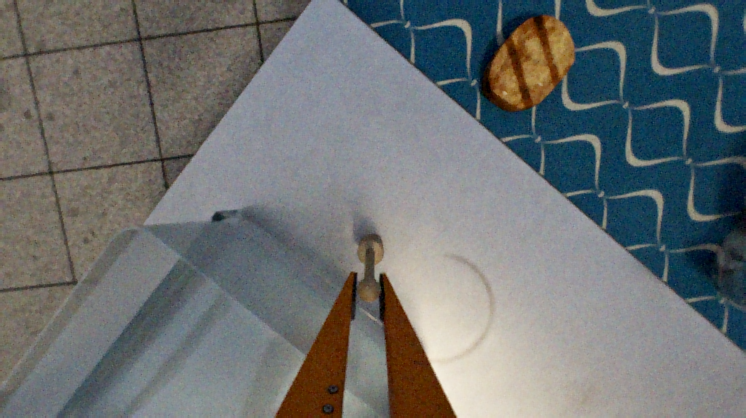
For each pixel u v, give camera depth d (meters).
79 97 1.130
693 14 0.246
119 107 1.130
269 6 1.083
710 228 0.262
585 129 0.257
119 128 1.138
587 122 0.256
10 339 1.231
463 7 0.249
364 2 0.251
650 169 0.259
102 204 1.168
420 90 0.260
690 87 0.251
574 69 0.252
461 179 0.266
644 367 0.279
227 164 0.270
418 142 0.264
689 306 0.273
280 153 0.268
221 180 0.271
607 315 0.275
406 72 0.259
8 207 1.179
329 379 0.112
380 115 0.263
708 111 0.253
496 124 0.258
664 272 0.267
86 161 1.153
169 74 1.114
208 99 1.120
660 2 0.246
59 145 1.149
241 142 0.268
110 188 1.161
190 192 0.273
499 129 0.258
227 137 0.268
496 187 0.266
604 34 0.249
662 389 0.281
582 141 0.258
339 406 0.101
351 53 0.258
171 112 1.127
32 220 1.182
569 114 0.256
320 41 0.258
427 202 0.269
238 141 0.268
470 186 0.267
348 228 0.273
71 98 1.131
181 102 1.123
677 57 0.249
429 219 0.271
